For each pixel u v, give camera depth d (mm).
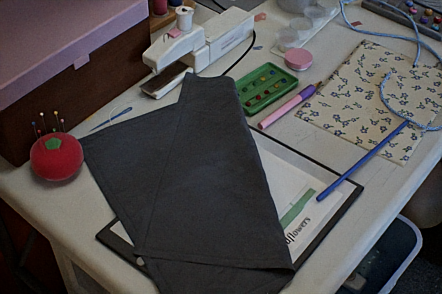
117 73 808
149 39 829
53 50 701
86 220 685
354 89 850
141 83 855
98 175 731
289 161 744
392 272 1465
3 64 683
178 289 615
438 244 1564
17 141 714
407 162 754
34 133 732
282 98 836
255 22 965
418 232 1411
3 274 1177
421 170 748
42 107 723
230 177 719
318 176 727
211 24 890
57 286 1353
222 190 705
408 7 1001
